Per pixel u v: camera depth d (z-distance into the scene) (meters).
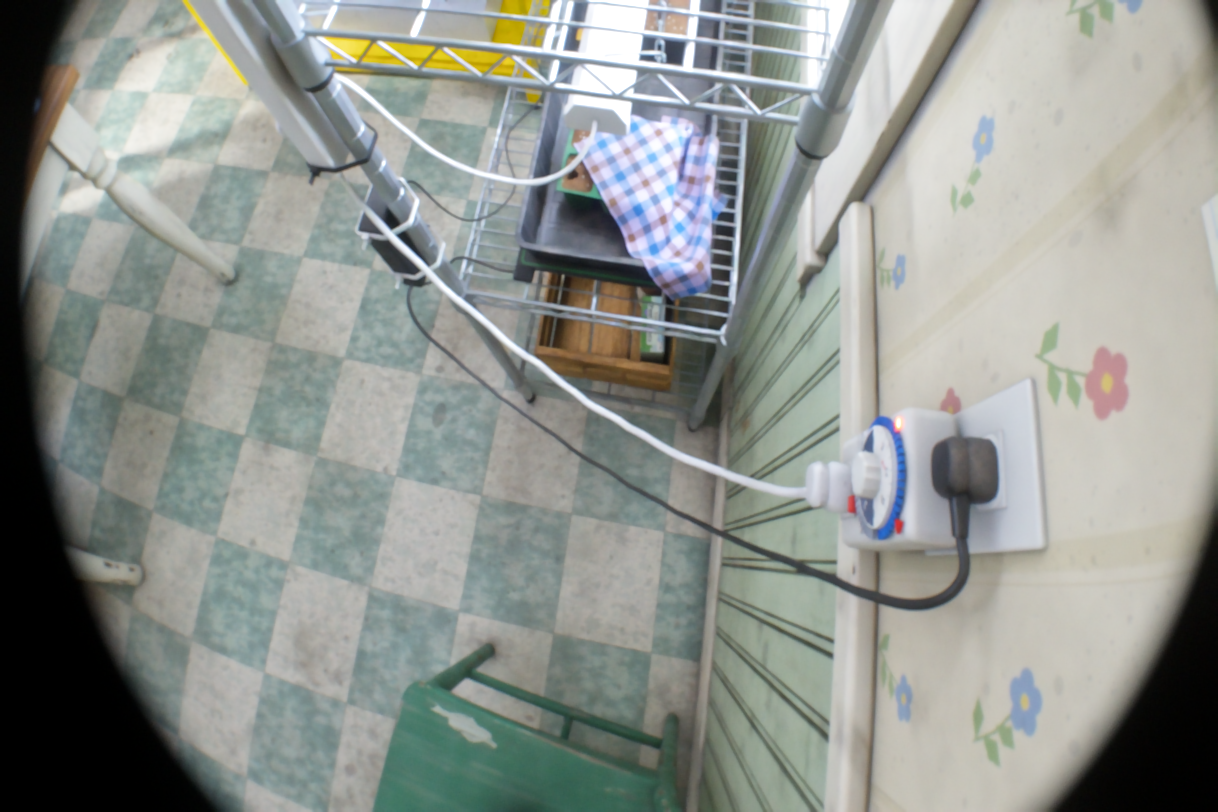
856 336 0.460
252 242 1.551
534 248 0.773
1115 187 0.206
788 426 0.700
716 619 1.079
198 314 1.470
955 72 0.364
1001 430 0.263
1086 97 0.228
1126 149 0.200
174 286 1.501
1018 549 0.237
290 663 1.159
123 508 1.269
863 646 0.375
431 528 1.276
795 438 0.658
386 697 1.142
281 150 1.668
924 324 0.377
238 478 1.309
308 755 1.089
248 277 1.511
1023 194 0.274
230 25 0.367
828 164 0.620
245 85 1.769
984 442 0.264
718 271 1.511
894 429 0.305
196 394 1.386
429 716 0.757
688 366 1.416
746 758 0.668
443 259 0.734
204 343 1.439
